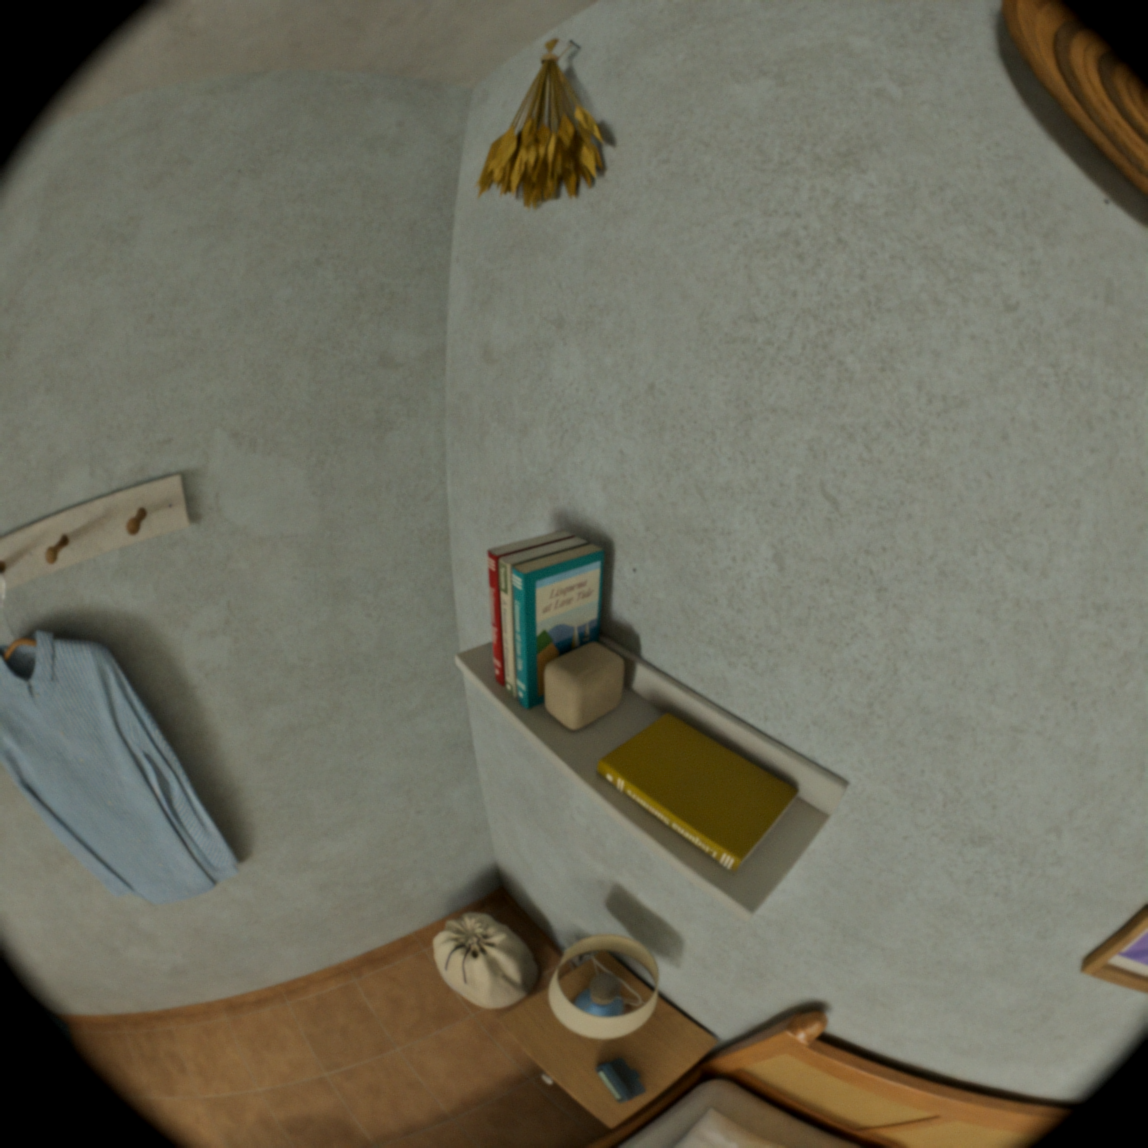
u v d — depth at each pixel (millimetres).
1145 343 115
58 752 338
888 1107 267
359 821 982
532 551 525
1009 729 257
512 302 612
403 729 1009
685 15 252
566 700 494
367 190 554
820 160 257
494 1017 1037
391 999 1011
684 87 307
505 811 1162
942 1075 234
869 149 222
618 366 496
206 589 607
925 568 304
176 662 582
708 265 377
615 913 850
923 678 318
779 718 442
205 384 507
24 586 299
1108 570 181
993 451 242
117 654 481
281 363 592
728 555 450
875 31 144
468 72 491
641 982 847
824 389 335
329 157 474
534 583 486
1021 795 244
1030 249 165
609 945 725
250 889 762
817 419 347
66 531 358
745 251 344
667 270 411
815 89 222
